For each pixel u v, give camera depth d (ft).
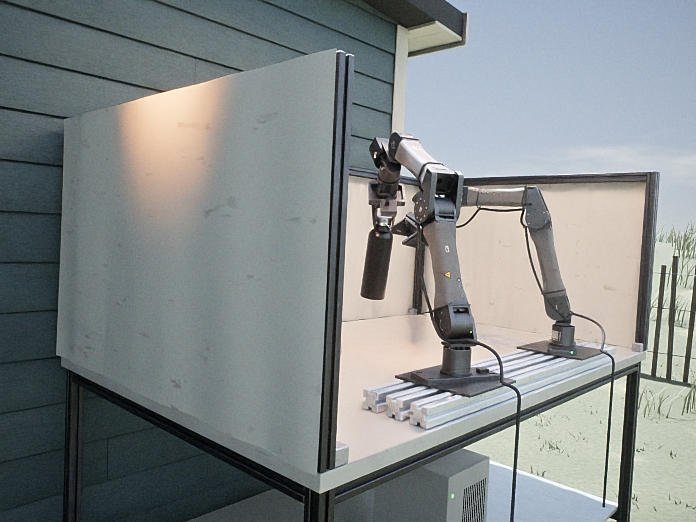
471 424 3.680
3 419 4.710
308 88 2.695
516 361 4.804
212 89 3.249
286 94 2.810
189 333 3.443
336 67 2.624
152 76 5.430
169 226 3.553
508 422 4.132
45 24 4.740
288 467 2.854
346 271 7.398
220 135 3.181
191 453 6.010
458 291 4.086
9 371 4.717
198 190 3.361
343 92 2.638
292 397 2.787
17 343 4.737
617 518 6.417
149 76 5.408
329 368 2.692
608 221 6.649
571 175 6.811
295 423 2.768
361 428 3.356
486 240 7.729
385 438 3.210
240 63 6.134
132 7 5.259
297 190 2.750
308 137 2.696
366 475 2.994
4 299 4.642
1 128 4.556
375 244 5.377
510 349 6.029
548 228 5.335
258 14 6.276
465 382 3.939
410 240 5.539
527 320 7.321
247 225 3.027
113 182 4.137
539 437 10.777
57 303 4.938
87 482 5.233
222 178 3.165
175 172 3.513
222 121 3.168
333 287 2.675
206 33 5.829
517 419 3.762
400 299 8.204
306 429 2.713
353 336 6.349
